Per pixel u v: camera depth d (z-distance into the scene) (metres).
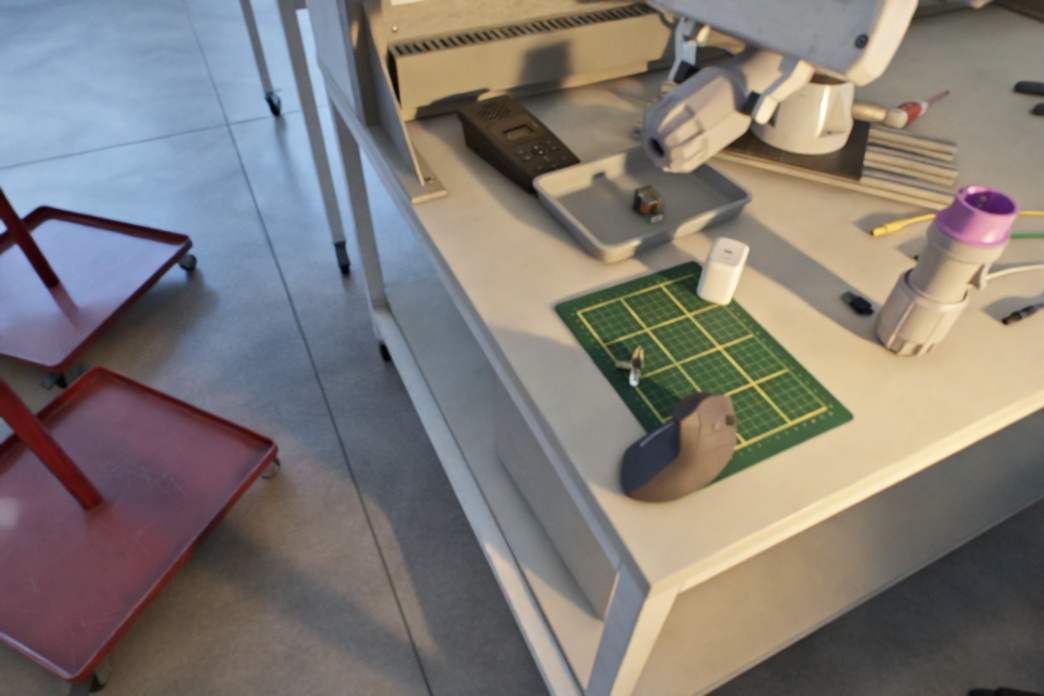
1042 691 1.130
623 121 0.944
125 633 1.089
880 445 0.561
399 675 1.126
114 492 1.268
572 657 0.943
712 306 0.674
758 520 0.510
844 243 0.756
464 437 1.203
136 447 1.340
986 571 1.278
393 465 1.417
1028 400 0.608
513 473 1.116
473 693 1.109
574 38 0.925
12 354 1.472
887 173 0.863
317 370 1.598
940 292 0.573
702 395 0.515
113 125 2.388
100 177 2.154
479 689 1.114
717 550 0.492
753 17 0.474
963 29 1.215
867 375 0.616
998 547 1.314
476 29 0.908
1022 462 1.191
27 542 1.194
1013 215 0.516
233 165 2.220
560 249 0.737
